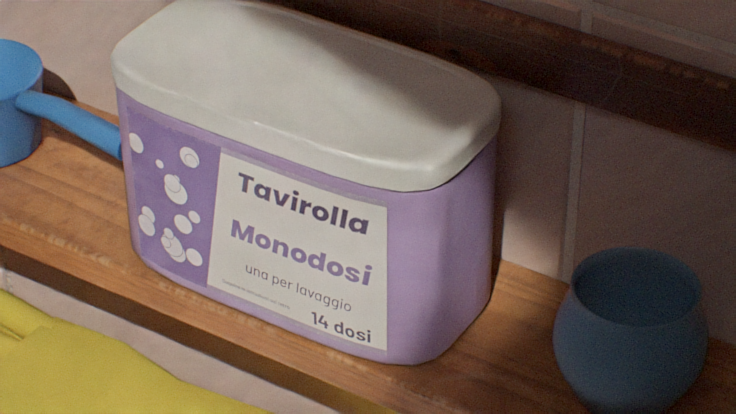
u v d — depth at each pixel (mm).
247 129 760
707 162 768
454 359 801
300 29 815
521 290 838
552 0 769
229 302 825
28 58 925
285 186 765
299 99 772
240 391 1018
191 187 798
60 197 895
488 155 772
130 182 830
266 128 755
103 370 988
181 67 792
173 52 801
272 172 765
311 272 784
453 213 760
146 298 854
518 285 840
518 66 783
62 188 901
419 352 791
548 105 797
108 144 859
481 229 791
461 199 762
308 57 797
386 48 803
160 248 833
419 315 779
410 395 790
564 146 804
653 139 776
